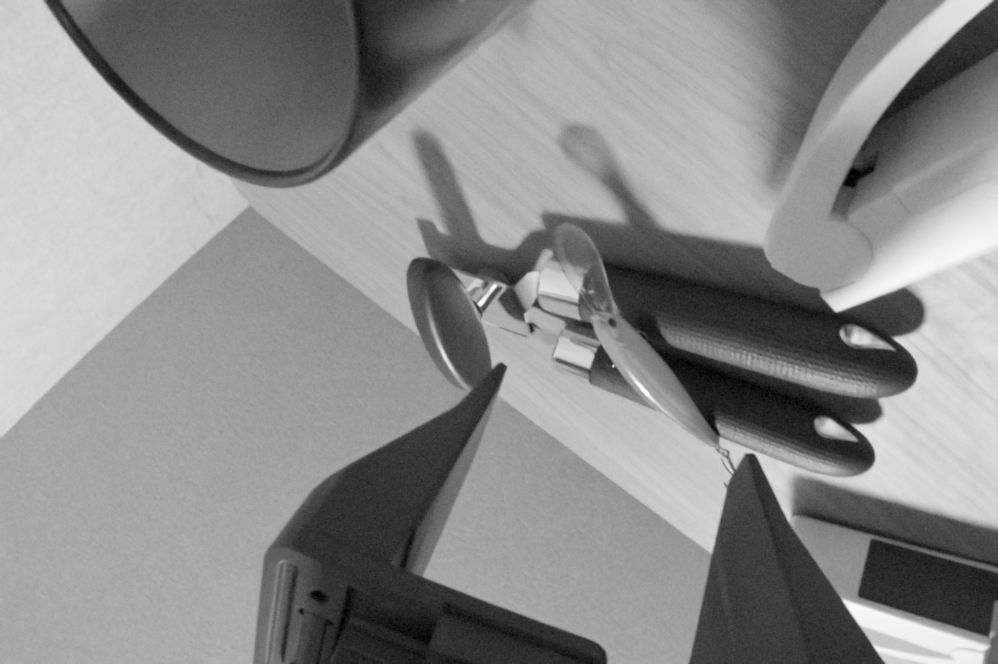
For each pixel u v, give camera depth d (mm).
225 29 119
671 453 296
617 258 219
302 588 101
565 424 333
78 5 100
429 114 217
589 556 880
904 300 165
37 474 690
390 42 70
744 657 127
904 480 218
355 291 930
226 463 773
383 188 265
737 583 143
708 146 167
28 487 681
